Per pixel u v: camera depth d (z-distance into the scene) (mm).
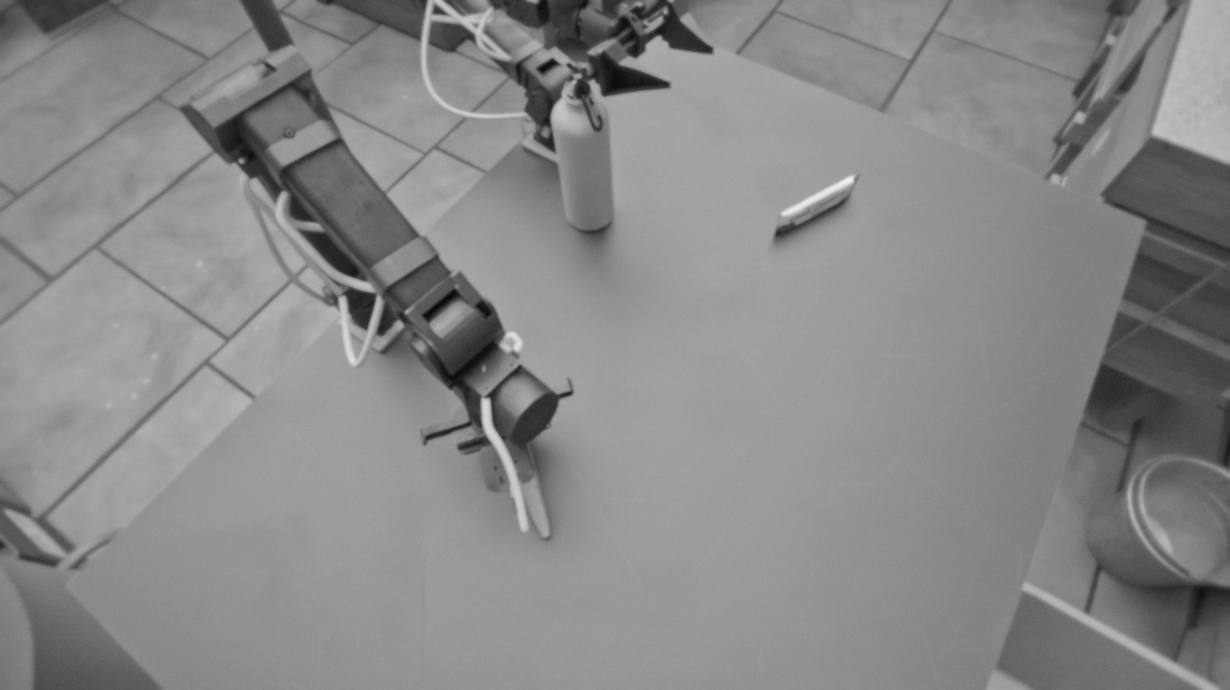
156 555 719
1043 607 913
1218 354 1282
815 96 1072
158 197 2167
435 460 769
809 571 698
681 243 924
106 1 2702
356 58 2501
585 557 710
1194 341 1296
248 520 737
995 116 2273
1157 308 1309
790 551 709
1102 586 1489
